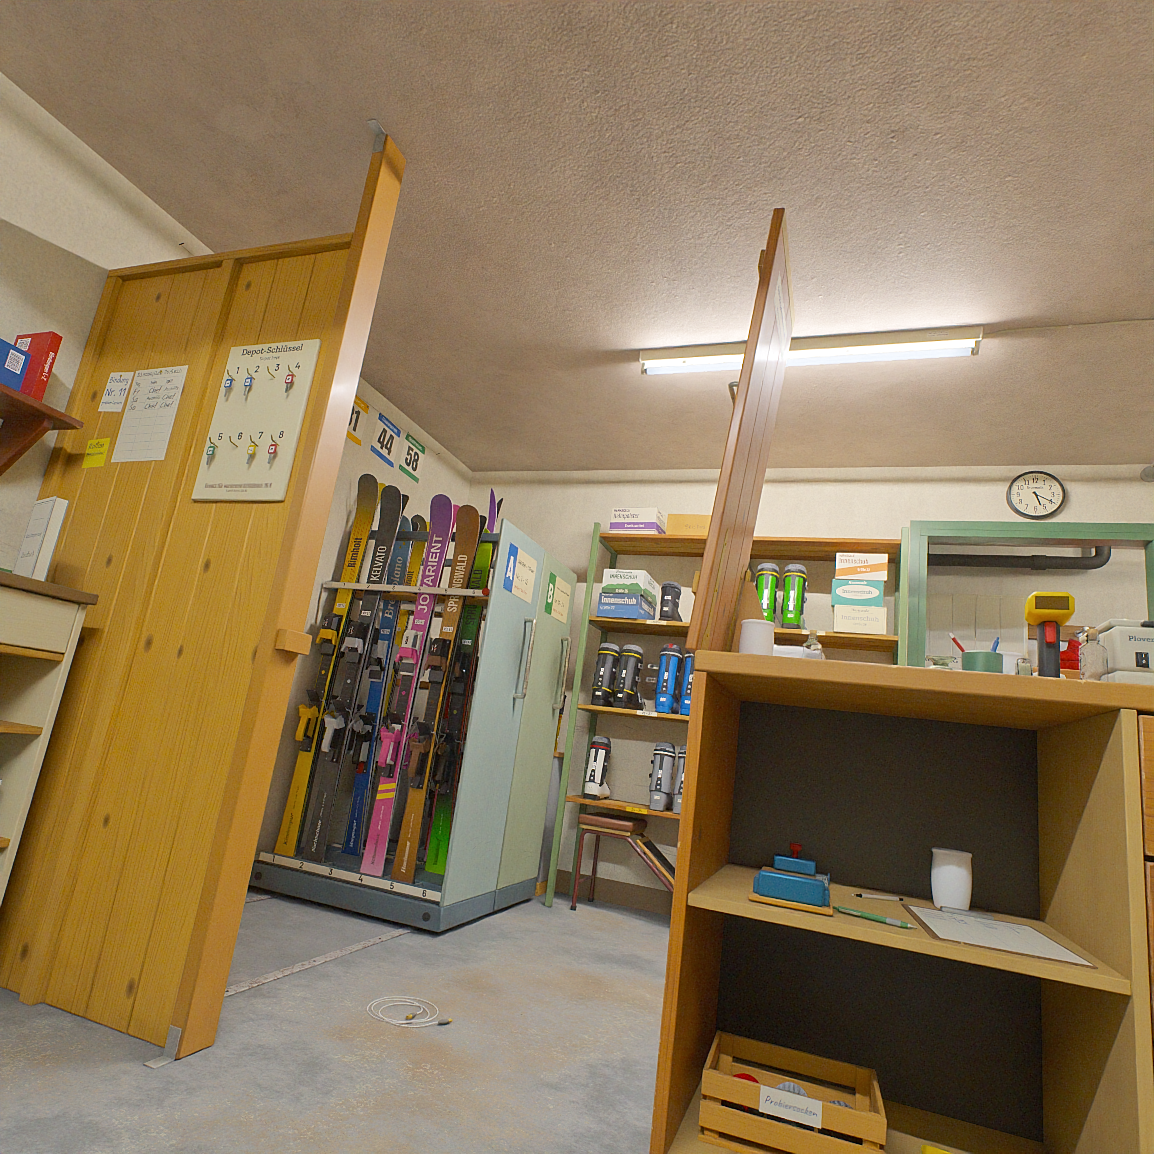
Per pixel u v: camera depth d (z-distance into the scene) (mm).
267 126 2066
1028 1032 1461
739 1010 1643
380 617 3746
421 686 3693
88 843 1761
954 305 2433
